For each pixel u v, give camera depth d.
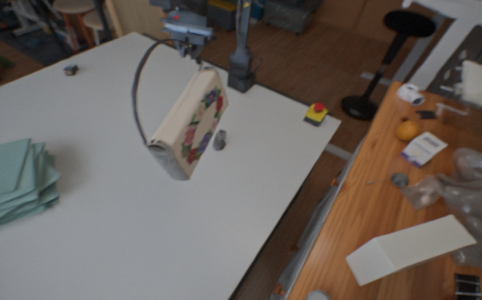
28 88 1.047
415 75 1.235
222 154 0.883
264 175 0.836
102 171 0.804
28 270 0.606
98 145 0.873
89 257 0.634
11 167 0.682
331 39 3.140
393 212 0.502
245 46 0.979
